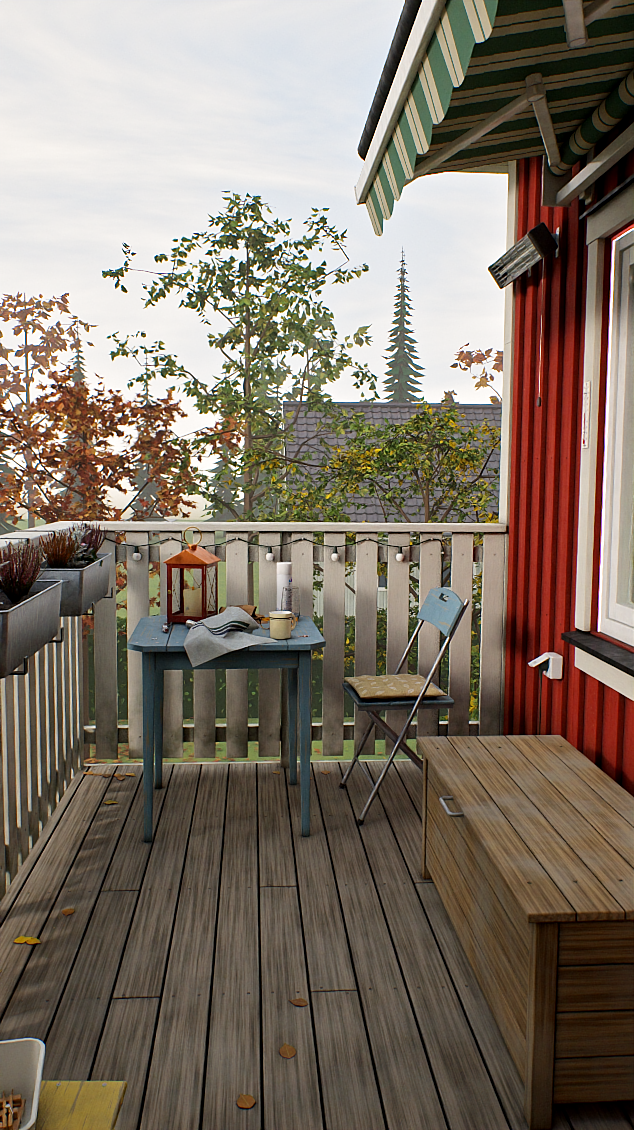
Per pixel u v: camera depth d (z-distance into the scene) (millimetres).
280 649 3208
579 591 3161
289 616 3308
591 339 3053
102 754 4043
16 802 2866
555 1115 1891
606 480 3059
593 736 3041
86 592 2940
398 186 2617
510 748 2877
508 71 2355
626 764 2827
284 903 2816
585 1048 1844
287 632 3309
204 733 4069
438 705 3504
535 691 3698
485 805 2375
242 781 3935
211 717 4065
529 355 3748
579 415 3237
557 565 3467
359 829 3420
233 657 3251
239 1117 1876
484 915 2239
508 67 2325
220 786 3869
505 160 3137
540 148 3073
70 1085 1282
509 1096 1947
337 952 2530
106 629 3992
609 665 2906
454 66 1880
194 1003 2280
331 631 4069
